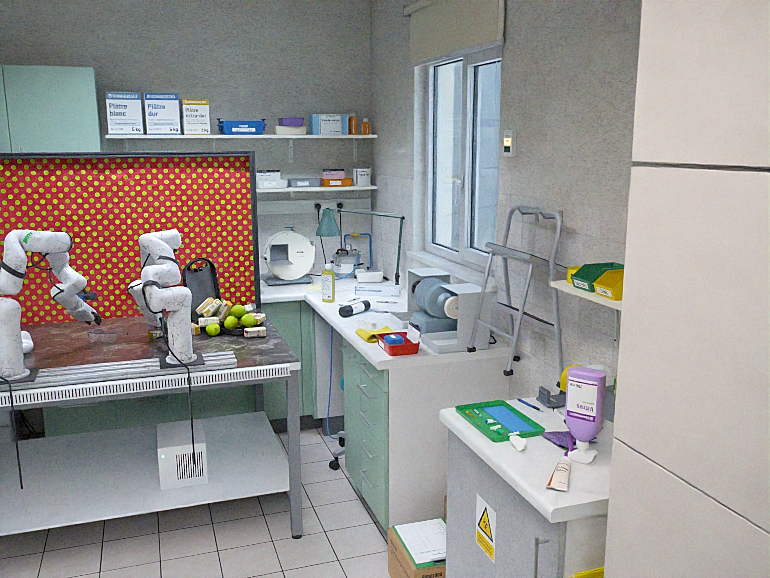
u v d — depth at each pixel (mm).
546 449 2109
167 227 3887
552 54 2694
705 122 1294
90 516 3032
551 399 2469
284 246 4475
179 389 2974
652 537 1516
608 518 1662
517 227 3023
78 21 4151
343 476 3897
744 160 1217
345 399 3622
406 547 2834
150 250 3003
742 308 1243
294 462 3205
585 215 2552
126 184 3778
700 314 1339
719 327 1296
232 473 3419
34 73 3833
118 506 3114
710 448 1338
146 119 4193
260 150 4627
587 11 2471
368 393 3221
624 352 1563
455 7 3424
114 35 4225
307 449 4239
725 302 1279
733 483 1290
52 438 3828
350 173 4848
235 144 4569
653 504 1505
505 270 2972
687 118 1336
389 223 4595
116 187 3765
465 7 3322
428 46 3767
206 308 3565
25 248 2847
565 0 2590
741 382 1256
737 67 1217
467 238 3670
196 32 4366
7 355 2764
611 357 2465
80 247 3766
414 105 4062
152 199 3834
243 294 4092
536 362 2951
